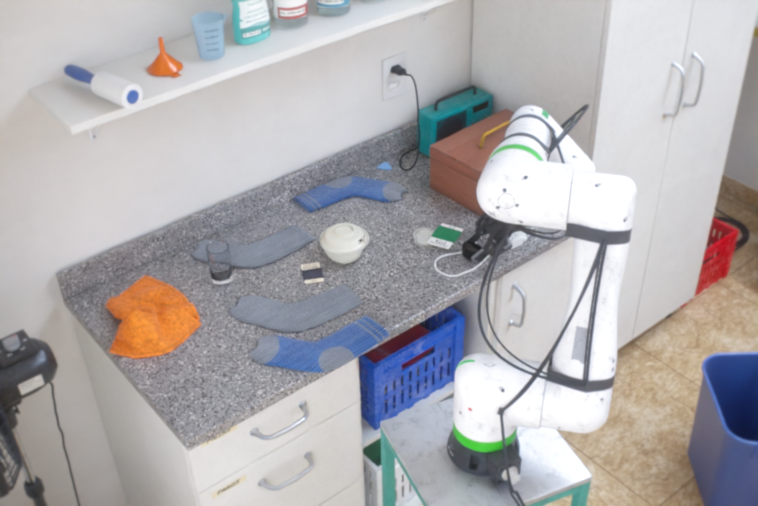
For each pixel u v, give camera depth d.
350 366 2.141
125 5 2.005
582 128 2.527
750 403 2.883
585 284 1.676
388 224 2.447
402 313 2.165
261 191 2.467
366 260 2.327
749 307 3.523
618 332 3.151
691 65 2.649
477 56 2.746
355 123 2.610
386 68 2.573
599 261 1.734
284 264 2.321
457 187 2.487
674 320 3.476
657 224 2.966
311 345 2.070
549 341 2.681
